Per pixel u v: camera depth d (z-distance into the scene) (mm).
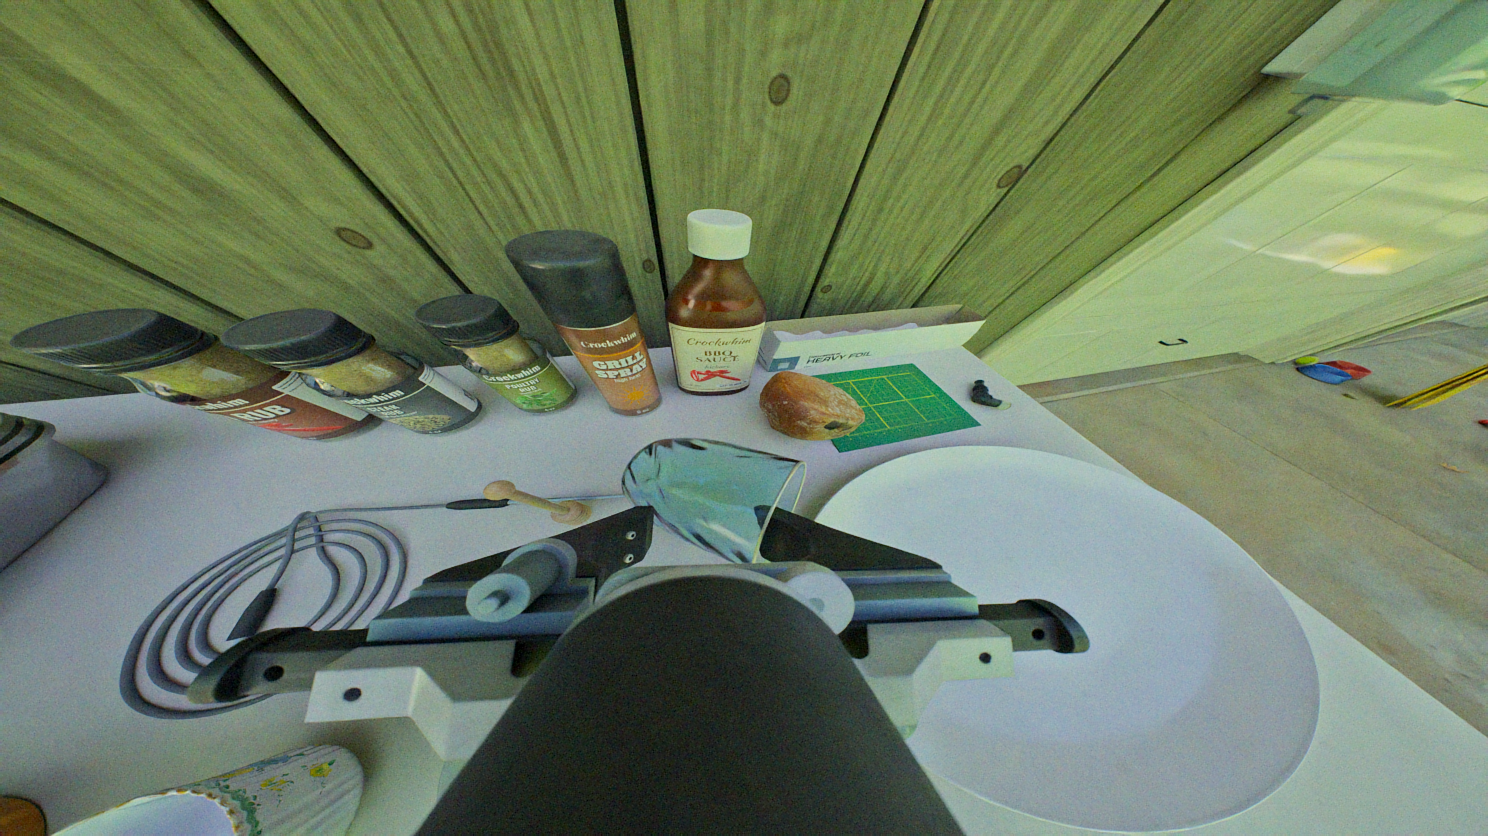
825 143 248
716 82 202
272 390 200
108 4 136
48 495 192
